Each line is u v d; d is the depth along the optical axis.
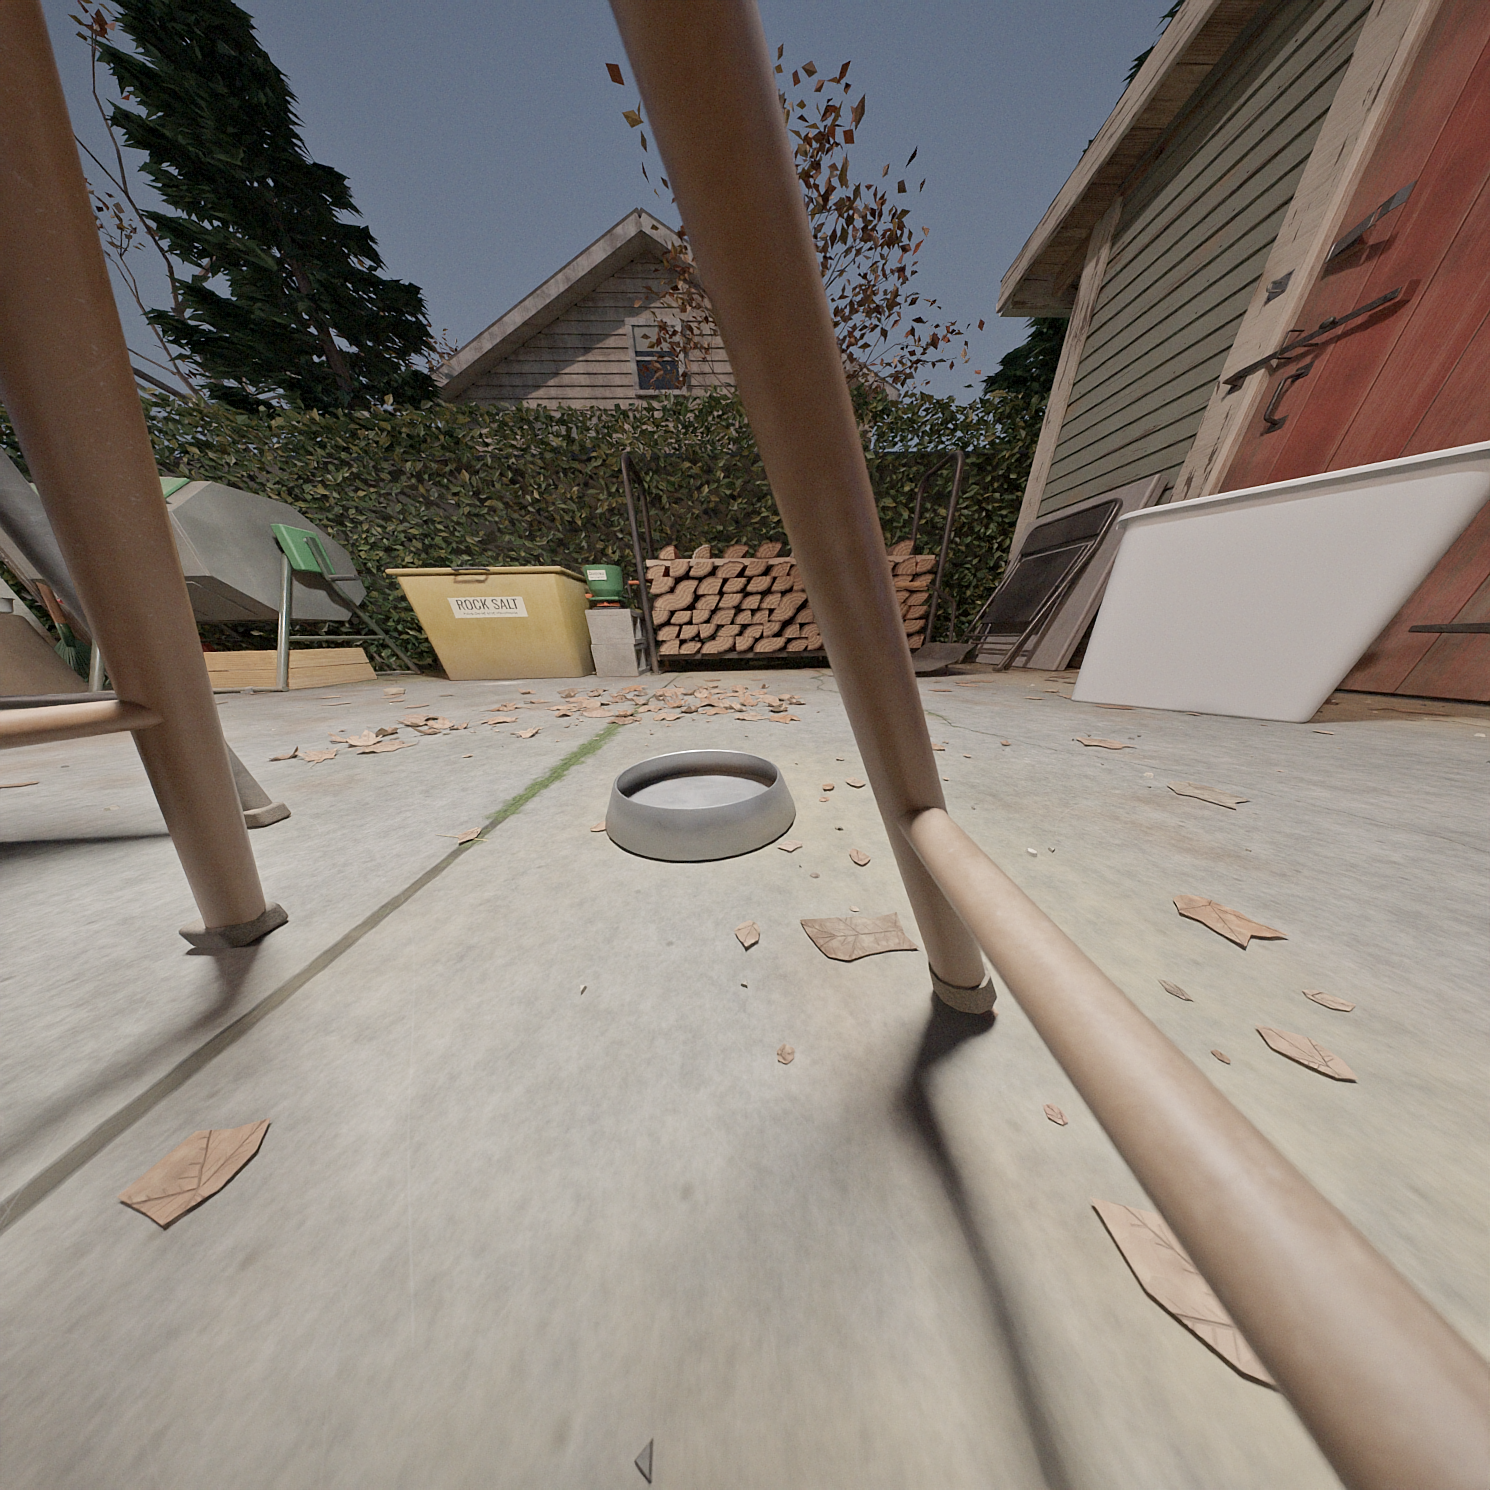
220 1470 0.080
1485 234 0.715
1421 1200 0.113
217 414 1.674
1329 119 0.872
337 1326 0.097
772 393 0.074
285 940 0.224
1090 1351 0.091
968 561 2.125
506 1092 0.146
